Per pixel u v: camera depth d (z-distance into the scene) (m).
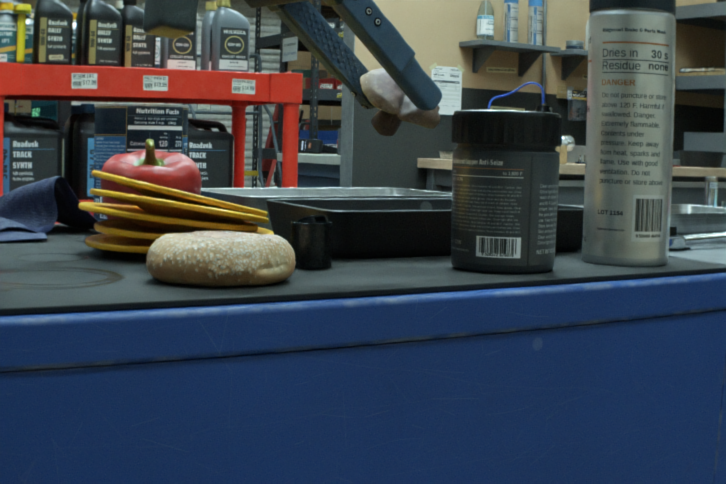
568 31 4.795
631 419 0.679
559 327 0.639
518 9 4.637
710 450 0.726
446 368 0.598
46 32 2.585
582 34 4.840
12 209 0.874
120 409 0.502
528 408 0.632
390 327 0.574
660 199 0.718
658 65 0.706
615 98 0.712
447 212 0.747
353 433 0.570
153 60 2.836
